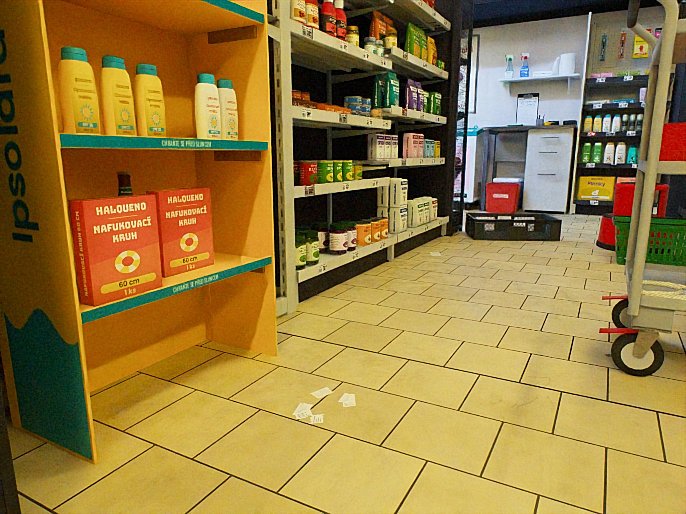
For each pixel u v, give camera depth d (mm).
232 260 1385
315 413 1139
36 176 862
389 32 2599
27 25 795
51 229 870
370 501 850
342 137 2935
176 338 1475
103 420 1109
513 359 1439
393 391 1245
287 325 1726
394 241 2684
